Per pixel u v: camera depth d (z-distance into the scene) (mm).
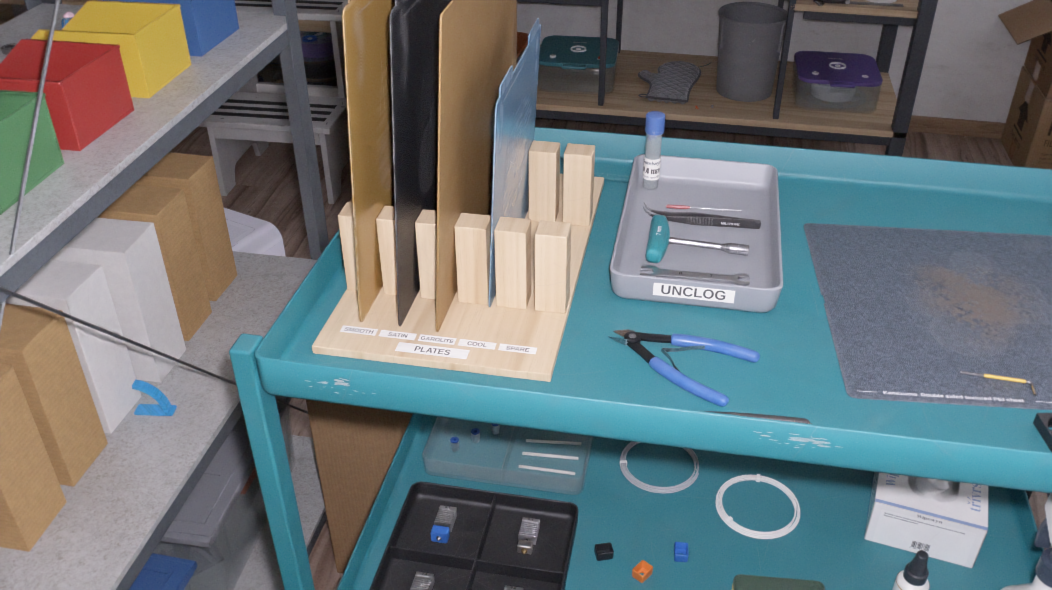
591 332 817
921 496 1077
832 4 2517
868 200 1005
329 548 1720
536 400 702
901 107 2601
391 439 1455
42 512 1068
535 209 947
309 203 1488
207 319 1412
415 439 1227
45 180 921
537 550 1076
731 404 740
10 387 995
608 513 1125
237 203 2765
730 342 805
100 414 1191
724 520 1112
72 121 955
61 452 1102
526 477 1174
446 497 1138
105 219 1241
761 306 829
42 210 872
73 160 956
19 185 886
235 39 1241
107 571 1030
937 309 841
